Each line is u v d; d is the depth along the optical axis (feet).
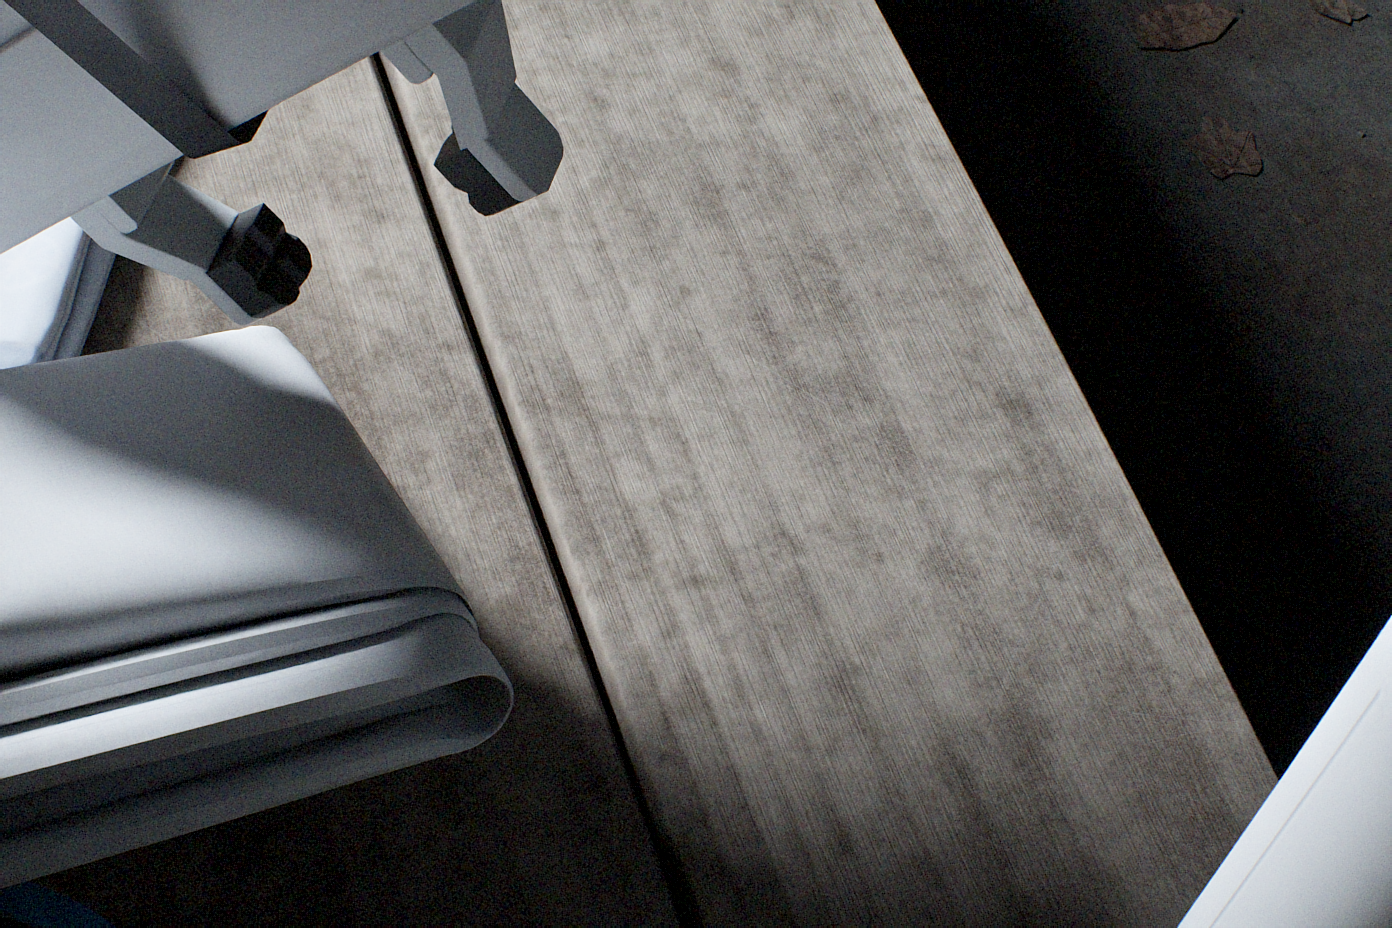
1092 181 5.785
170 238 1.623
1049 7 6.139
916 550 1.850
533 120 1.501
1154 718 1.785
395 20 1.362
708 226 2.020
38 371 1.654
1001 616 1.823
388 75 2.107
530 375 1.905
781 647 1.784
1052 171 5.788
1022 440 1.926
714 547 1.829
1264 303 5.620
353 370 1.887
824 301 1.986
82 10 1.371
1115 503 1.900
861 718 1.756
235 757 1.469
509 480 1.843
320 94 2.057
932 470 1.897
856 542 1.848
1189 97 6.006
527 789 1.689
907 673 1.783
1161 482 5.266
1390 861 0.961
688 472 1.868
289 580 1.485
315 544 1.527
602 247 1.992
